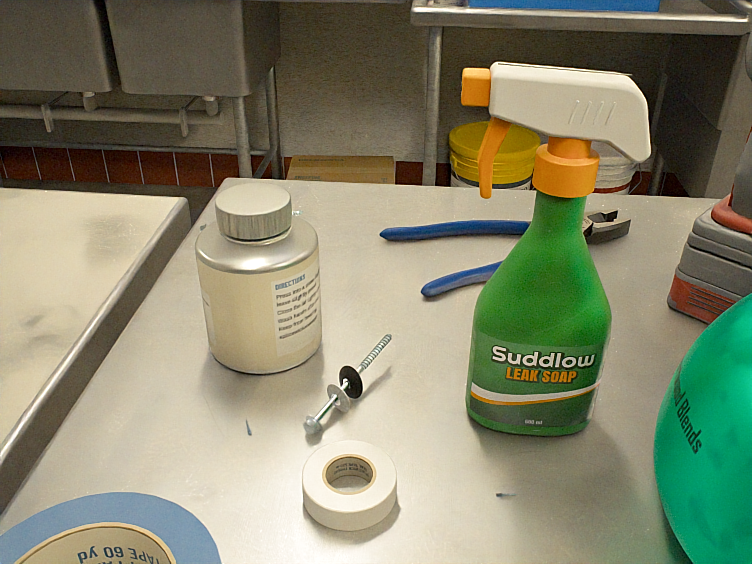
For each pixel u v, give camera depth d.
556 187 0.365
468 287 0.597
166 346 0.524
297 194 0.751
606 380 0.495
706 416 0.325
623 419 0.461
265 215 0.451
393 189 0.764
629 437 0.447
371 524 0.386
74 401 0.556
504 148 2.340
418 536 0.382
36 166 2.982
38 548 0.317
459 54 2.585
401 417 0.461
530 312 0.400
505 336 0.409
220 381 0.491
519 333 0.405
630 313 0.565
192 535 0.324
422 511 0.397
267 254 0.458
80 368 0.563
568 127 0.351
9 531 0.325
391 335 0.502
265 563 0.367
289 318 0.478
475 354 0.429
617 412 0.467
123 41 2.043
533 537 0.382
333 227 0.688
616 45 2.519
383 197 0.746
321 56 2.633
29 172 3.000
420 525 0.388
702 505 0.321
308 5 2.540
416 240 0.666
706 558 0.324
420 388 0.486
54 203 0.773
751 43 0.447
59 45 2.066
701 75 2.097
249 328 0.473
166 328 0.544
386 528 0.387
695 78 2.145
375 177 2.486
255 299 0.461
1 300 0.615
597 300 0.400
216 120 2.392
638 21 1.778
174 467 0.423
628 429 0.453
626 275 0.615
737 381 0.317
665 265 0.630
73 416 0.460
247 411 0.465
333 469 0.410
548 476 0.419
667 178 2.765
